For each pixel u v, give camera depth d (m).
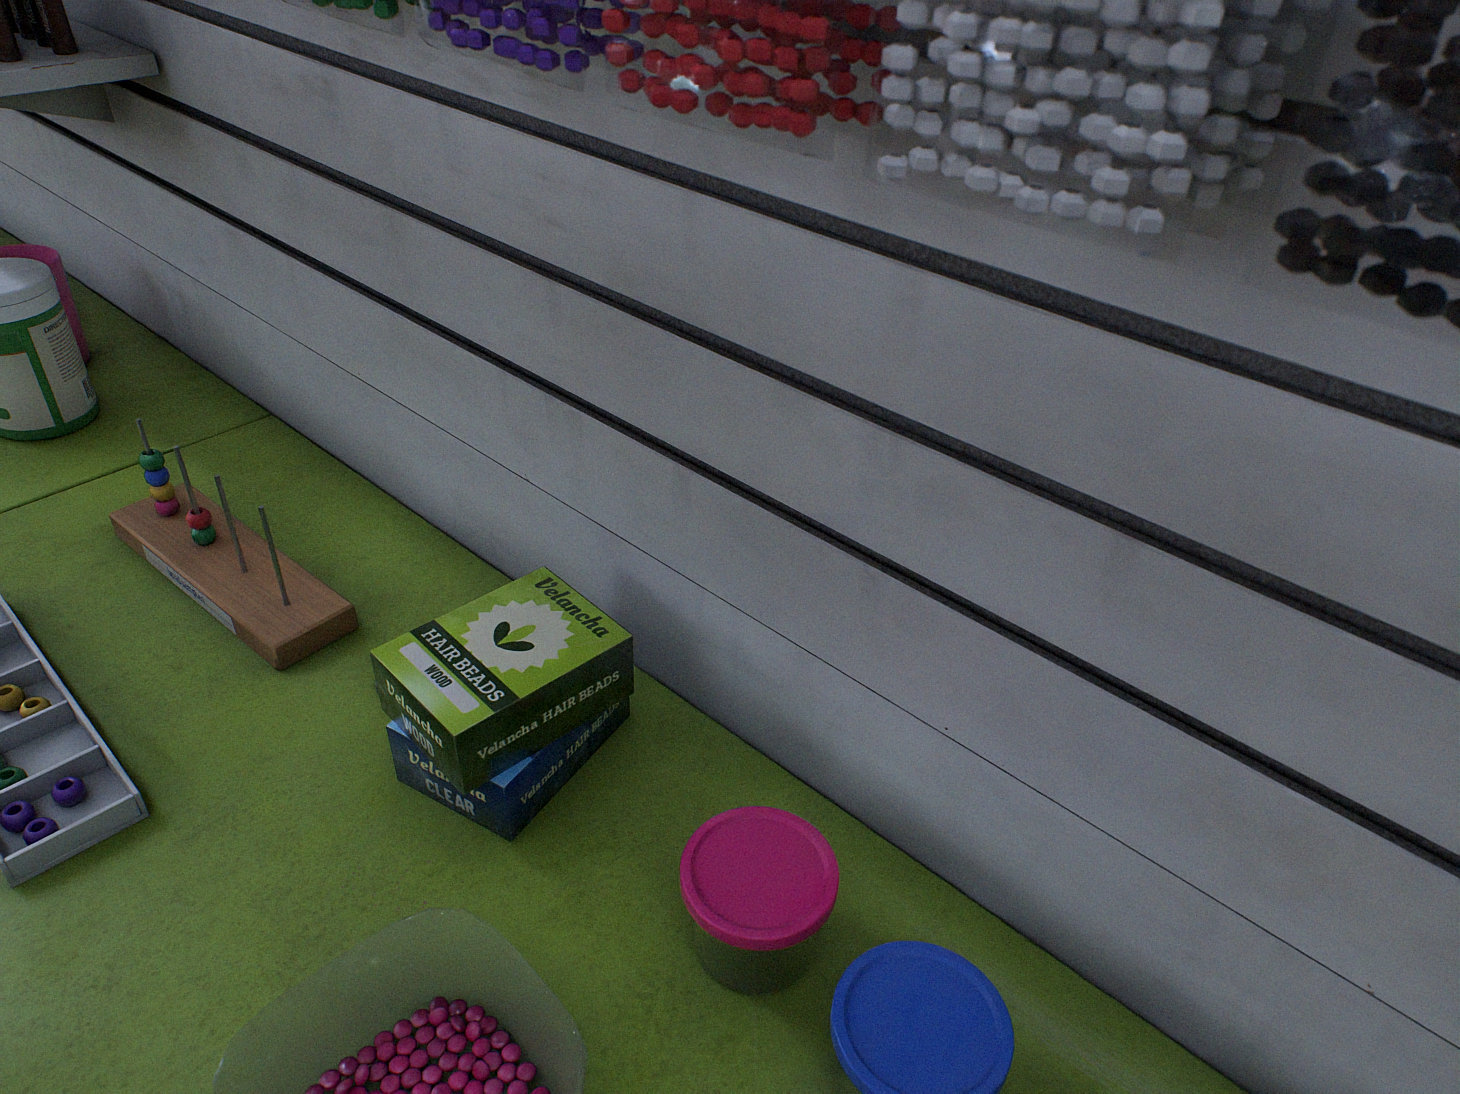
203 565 0.743
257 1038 0.498
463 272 0.655
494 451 0.722
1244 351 0.370
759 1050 0.501
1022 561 0.456
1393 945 0.414
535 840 0.592
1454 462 0.329
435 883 0.568
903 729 0.556
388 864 0.577
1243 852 0.443
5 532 0.802
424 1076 0.479
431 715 0.544
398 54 0.606
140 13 0.802
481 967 0.530
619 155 0.538
